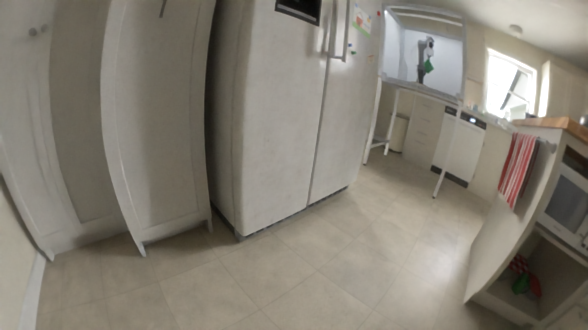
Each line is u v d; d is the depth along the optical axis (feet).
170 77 1.691
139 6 0.956
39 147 0.797
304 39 1.991
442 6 4.108
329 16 2.045
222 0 1.755
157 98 1.691
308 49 2.100
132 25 1.041
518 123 1.580
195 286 2.053
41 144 0.819
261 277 2.389
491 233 1.978
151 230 2.148
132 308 1.404
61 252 1.372
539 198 0.747
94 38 0.939
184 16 1.406
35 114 0.619
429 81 5.416
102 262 1.762
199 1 1.401
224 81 2.047
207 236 2.919
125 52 1.159
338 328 1.747
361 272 2.556
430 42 4.035
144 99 1.582
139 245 2.110
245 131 2.029
